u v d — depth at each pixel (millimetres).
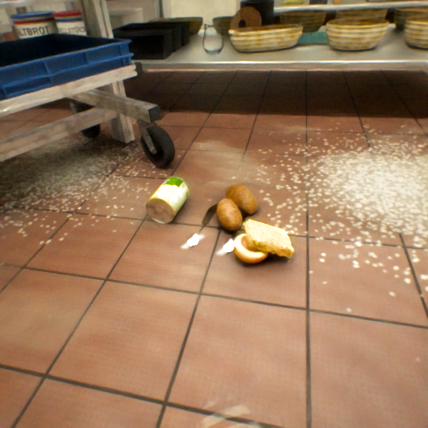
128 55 866
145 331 563
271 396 466
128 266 690
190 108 1464
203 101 1532
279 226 768
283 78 1766
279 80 1740
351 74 1754
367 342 524
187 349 531
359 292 603
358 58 1126
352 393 463
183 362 514
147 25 1565
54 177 1019
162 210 780
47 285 660
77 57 776
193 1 2694
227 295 614
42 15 1448
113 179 990
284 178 939
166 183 811
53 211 874
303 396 464
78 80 778
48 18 1477
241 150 1098
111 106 1030
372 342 523
